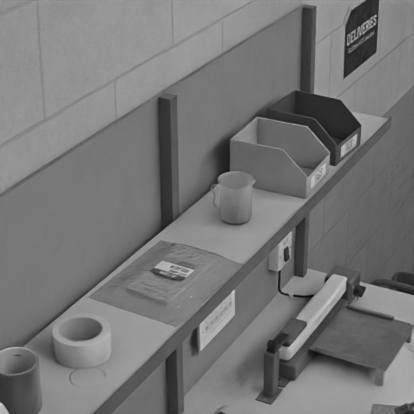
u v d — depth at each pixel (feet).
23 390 5.391
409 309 9.668
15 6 5.602
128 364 5.949
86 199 6.592
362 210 11.943
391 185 12.800
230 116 8.201
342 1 9.995
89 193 6.609
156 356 6.018
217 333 8.694
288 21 8.819
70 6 6.061
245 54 8.205
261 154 7.794
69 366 5.918
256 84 8.508
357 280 9.611
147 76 7.029
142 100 7.039
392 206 13.039
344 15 10.120
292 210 7.622
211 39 7.739
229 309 8.810
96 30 6.361
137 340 6.164
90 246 6.754
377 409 8.079
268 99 8.787
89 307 6.485
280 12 8.746
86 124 6.493
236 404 8.442
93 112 6.534
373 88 11.384
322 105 8.685
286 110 8.701
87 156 6.496
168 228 7.392
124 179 6.959
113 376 5.846
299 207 7.663
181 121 7.498
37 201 6.116
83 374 5.862
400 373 8.780
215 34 7.779
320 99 8.672
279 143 8.249
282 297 9.886
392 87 12.008
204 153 7.934
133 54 6.808
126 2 6.593
